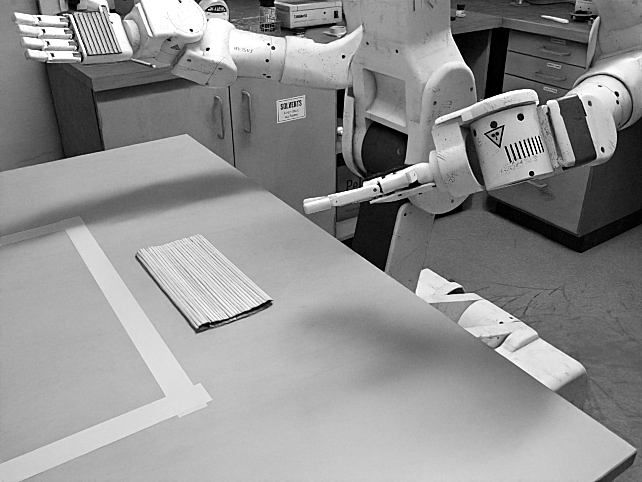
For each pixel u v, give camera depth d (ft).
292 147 6.861
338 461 2.121
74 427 2.258
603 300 7.293
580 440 2.193
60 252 3.383
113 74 5.368
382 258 3.755
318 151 7.094
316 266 3.244
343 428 2.254
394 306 2.925
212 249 3.340
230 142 6.383
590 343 6.591
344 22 7.537
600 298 7.330
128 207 3.872
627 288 7.514
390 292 3.028
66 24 3.127
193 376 2.502
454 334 2.735
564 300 7.299
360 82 3.564
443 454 2.144
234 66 3.549
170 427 2.260
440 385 2.450
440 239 8.615
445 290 5.127
